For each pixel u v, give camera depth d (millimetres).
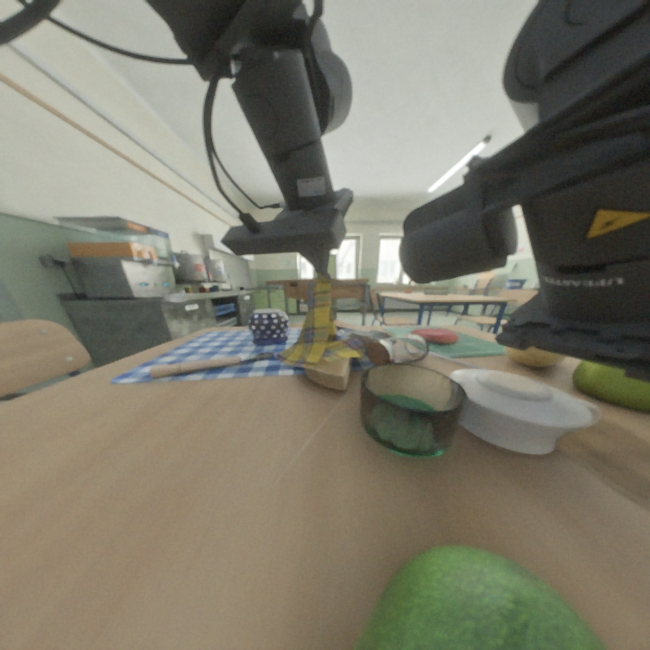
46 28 1142
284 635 71
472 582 57
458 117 1965
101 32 1281
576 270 101
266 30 128
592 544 95
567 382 249
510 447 146
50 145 1149
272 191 3475
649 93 67
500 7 1183
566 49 64
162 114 1897
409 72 1542
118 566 89
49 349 418
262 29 120
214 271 2176
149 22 1235
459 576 58
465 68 1517
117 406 209
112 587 83
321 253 233
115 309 1198
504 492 119
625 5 56
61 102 1202
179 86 1633
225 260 3175
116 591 82
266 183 3200
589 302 107
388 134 2179
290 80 130
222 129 2086
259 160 2610
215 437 165
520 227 3092
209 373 283
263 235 170
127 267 1220
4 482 128
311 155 166
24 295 1038
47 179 1134
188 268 1779
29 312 1054
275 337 413
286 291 1538
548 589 58
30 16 79
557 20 67
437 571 61
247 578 85
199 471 135
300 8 127
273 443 158
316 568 88
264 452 149
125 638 71
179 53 1401
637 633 71
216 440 161
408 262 142
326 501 115
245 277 3926
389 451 149
